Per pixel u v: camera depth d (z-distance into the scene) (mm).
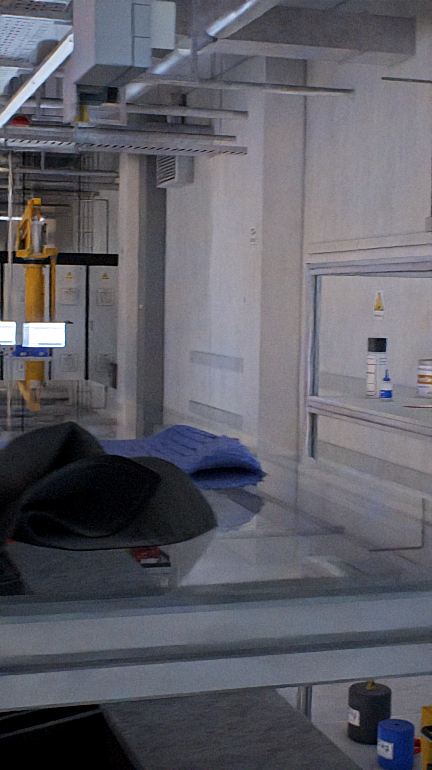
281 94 12123
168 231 17408
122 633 506
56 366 19603
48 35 9362
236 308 14400
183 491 636
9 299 15628
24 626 494
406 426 3261
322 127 11779
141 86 11605
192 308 16226
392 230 10285
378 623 542
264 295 12227
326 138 11683
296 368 12390
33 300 17201
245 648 536
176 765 912
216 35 9293
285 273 12277
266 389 12309
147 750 947
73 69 1983
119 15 1823
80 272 19607
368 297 10764
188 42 9532
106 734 708
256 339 12338
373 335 10667
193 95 16124
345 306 11261
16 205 26427
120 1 1822
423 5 9715
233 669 522
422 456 9772
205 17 9184
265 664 527
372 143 10666
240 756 910
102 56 1820
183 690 516
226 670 522
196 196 16012
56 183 19834
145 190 17490
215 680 520
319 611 533
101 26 1816
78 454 657
